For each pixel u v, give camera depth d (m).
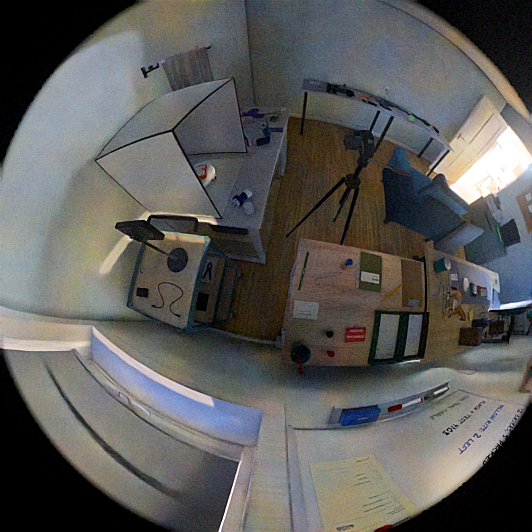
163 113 0.337
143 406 0.289
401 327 0.609
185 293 0.663
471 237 0.727
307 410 0.357
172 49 0.296
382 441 0.163
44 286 0.169
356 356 0.598
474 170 2.373
